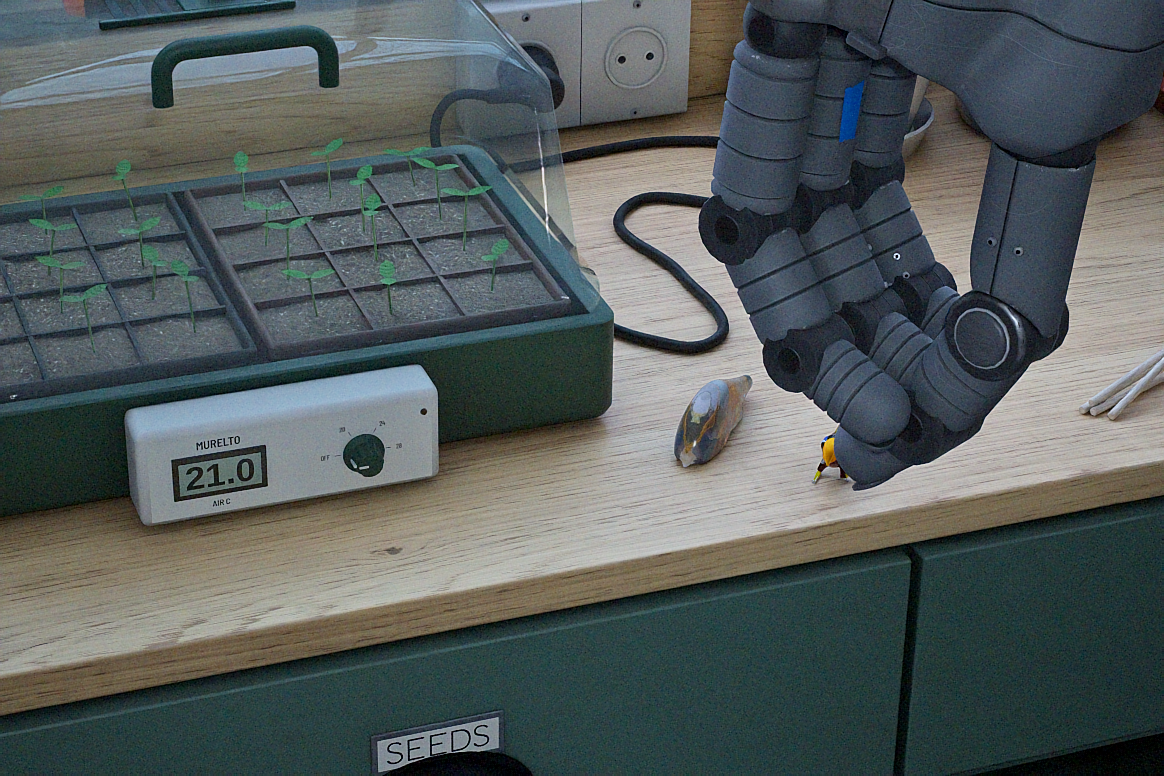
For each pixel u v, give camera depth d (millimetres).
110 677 1214
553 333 1358
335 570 1273
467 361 1348
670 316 1507
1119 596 1396
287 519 1312
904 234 1065
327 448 1307
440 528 1307
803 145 1003
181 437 1277
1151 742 2131
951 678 1382
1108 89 929
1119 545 1380
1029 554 1361
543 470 1357
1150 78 949
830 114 1018
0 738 1199
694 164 1689
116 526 1305
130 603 1246
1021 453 1379
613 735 1321
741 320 1504
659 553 1291
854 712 1370
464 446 1377
